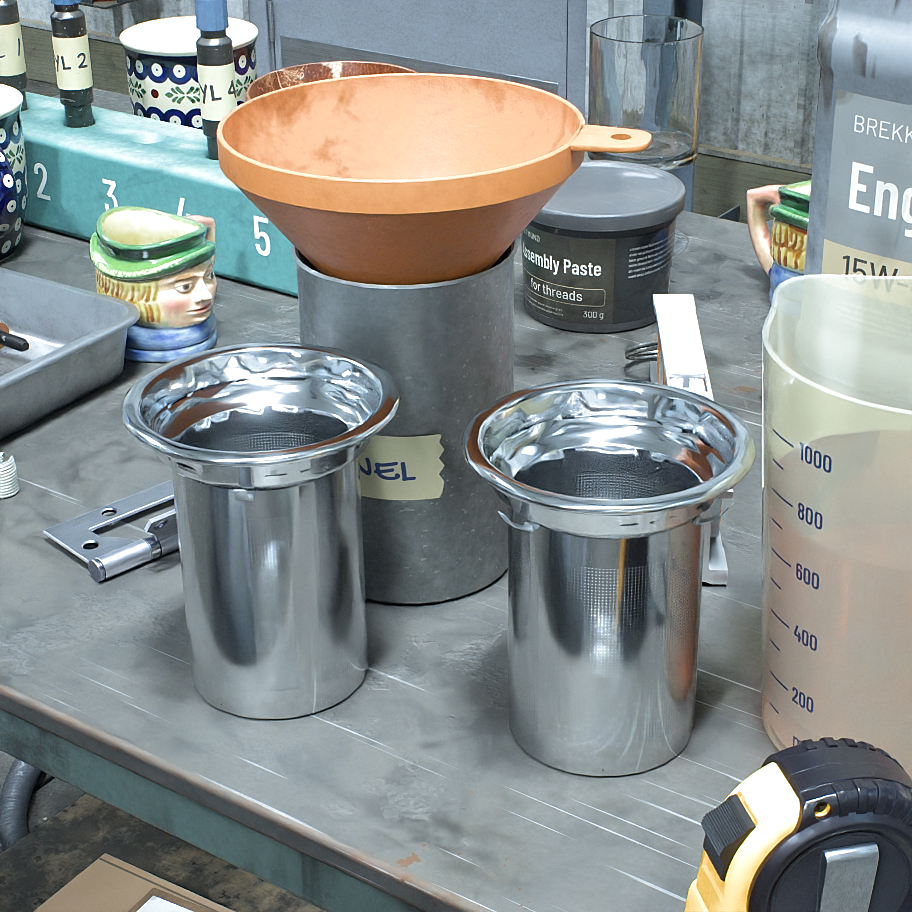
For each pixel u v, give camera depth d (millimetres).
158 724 671
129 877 1458
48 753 737
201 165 1060
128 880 1455
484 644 715
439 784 636
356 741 659
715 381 931
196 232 947
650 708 628
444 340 690
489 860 600
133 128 1128
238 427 688
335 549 651
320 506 638
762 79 3476
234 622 654
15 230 1091
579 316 983
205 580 652
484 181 637
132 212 980
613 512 571
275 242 1029
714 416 631
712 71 3535
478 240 665
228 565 643
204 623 663
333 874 656
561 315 988
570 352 966
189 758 652
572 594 606
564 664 620
